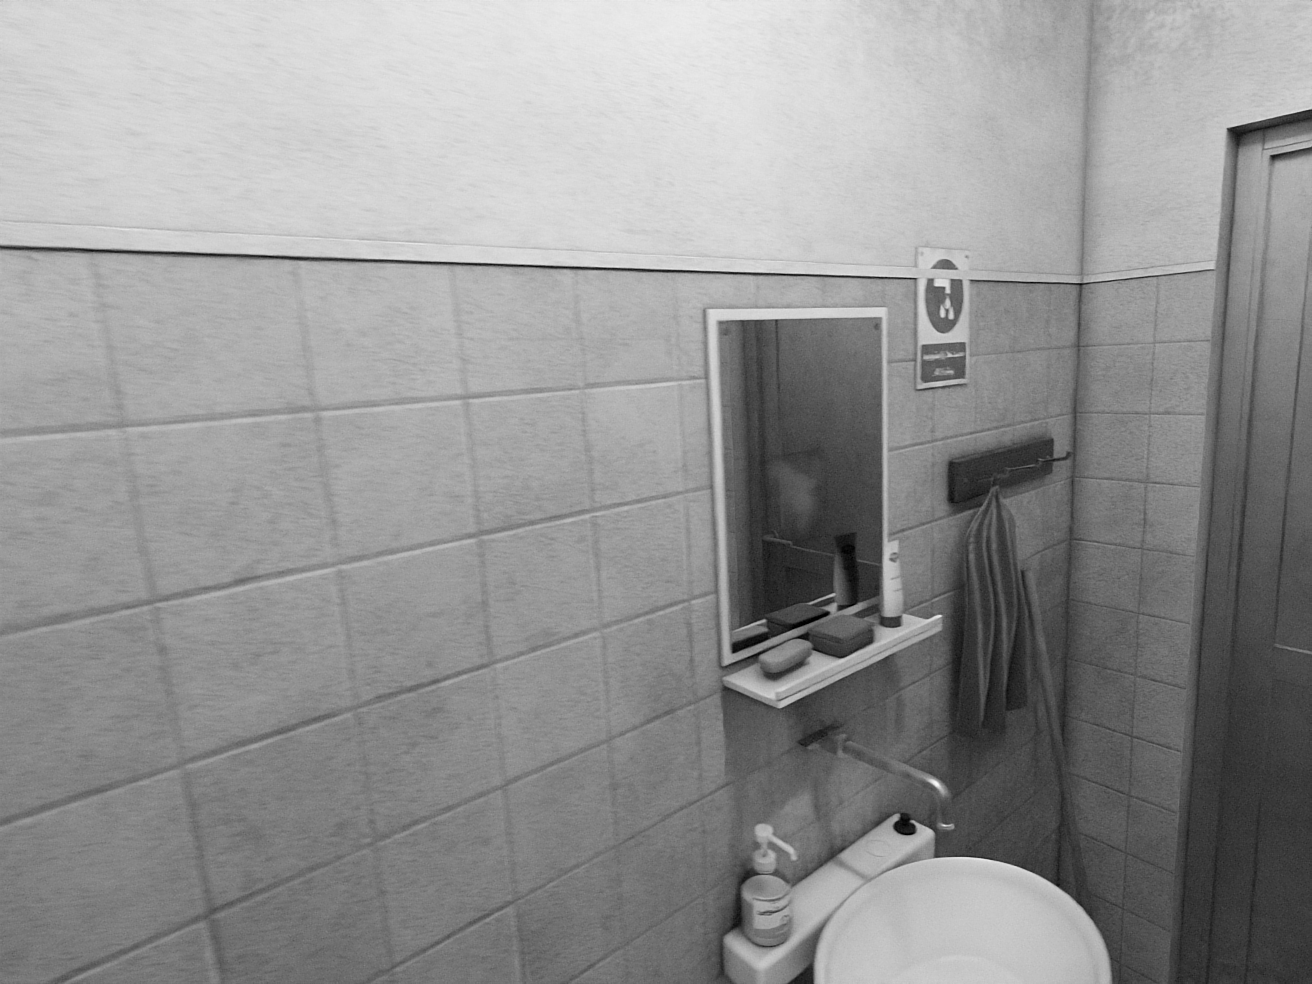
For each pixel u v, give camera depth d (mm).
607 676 961
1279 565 1587
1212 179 1489
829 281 1156
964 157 1353
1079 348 1722
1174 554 1639
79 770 624
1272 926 1711
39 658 600
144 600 640
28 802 605
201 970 698
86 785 628
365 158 716
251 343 671
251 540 687
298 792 736
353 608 751
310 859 749
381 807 790
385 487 759
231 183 650
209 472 661
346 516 738
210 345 652
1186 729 1689
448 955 858
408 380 763
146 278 619
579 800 953
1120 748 1789
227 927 708
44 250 578
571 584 912
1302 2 1353
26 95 563
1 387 570
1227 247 1536
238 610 686
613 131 885
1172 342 1581
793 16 1051
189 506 654
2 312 566
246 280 664
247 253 658
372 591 761
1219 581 1648
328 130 693
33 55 563
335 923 772
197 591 664
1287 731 1633
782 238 1081
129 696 641
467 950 872
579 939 975
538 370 855
